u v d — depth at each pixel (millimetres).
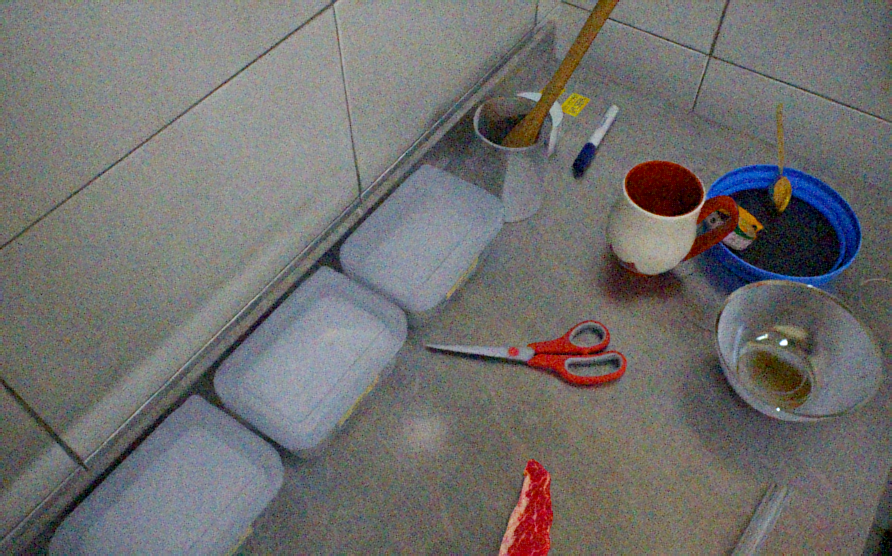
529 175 865
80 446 667
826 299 775
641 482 721
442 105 953
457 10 876
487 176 874
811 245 896
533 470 719
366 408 770
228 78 614
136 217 598
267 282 800
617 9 1080
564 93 1074
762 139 1086
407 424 759
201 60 580
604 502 709
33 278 541
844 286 864
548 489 709
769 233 905
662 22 1052
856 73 944
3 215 497
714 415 764
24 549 627
